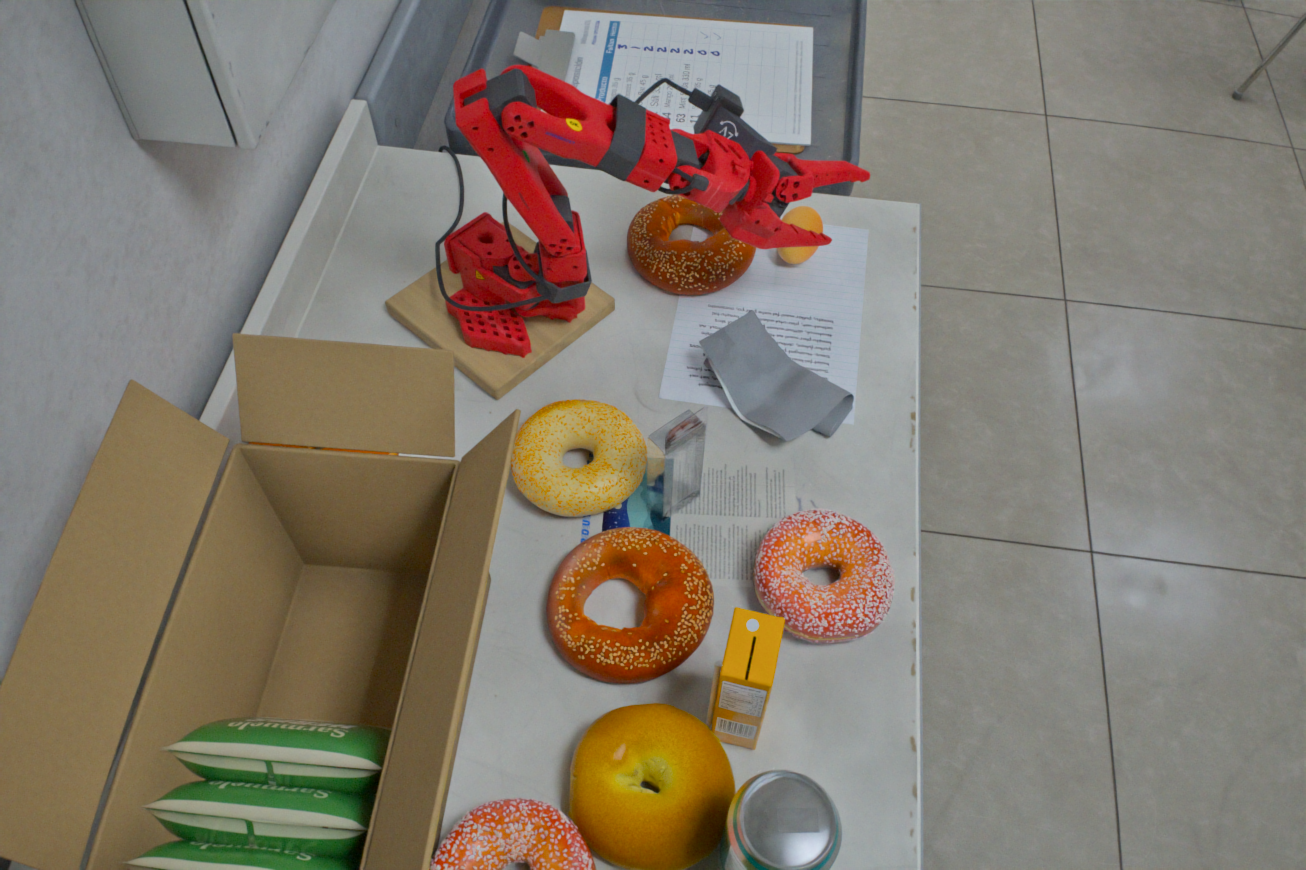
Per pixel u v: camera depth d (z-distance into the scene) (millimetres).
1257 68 2524
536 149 805
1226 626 1792
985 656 1751
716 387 916
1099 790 1631
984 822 1600
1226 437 2014
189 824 566
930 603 1802
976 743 1668
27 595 655
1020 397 2055
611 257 1001
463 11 1347
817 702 759
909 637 789
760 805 607
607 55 1228
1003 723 1688
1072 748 1667
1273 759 1662
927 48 2670
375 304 960
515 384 907
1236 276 2252
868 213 1042
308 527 754
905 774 732
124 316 728
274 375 657
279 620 765
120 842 557
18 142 590
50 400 657
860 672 773
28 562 652
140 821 579
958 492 1929
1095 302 2199
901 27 2717
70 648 551
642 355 935
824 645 784
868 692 764
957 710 1698
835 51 1251
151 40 638
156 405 633
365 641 771
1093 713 1701
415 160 1069
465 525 609
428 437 667
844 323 961
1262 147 2498
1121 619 1795
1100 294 2212
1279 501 1935
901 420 902
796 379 909
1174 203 2374
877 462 877
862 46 1213
